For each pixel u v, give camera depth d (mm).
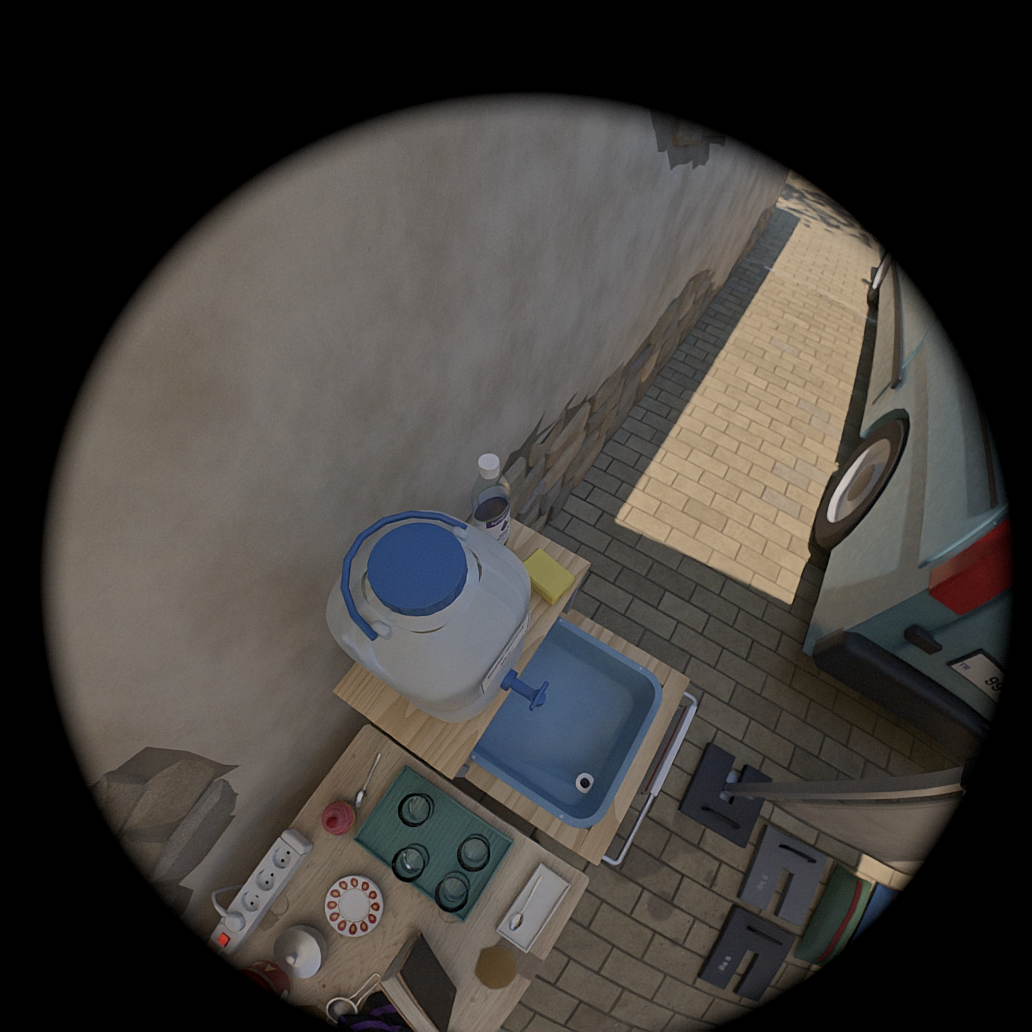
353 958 682
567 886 752
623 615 1674
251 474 418
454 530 475
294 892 724
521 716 989
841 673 1215
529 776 934
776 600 1728
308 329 386
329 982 656
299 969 615
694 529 1860
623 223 873
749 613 1702
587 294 925
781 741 1481
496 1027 642
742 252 2679
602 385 1437
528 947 699
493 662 473
